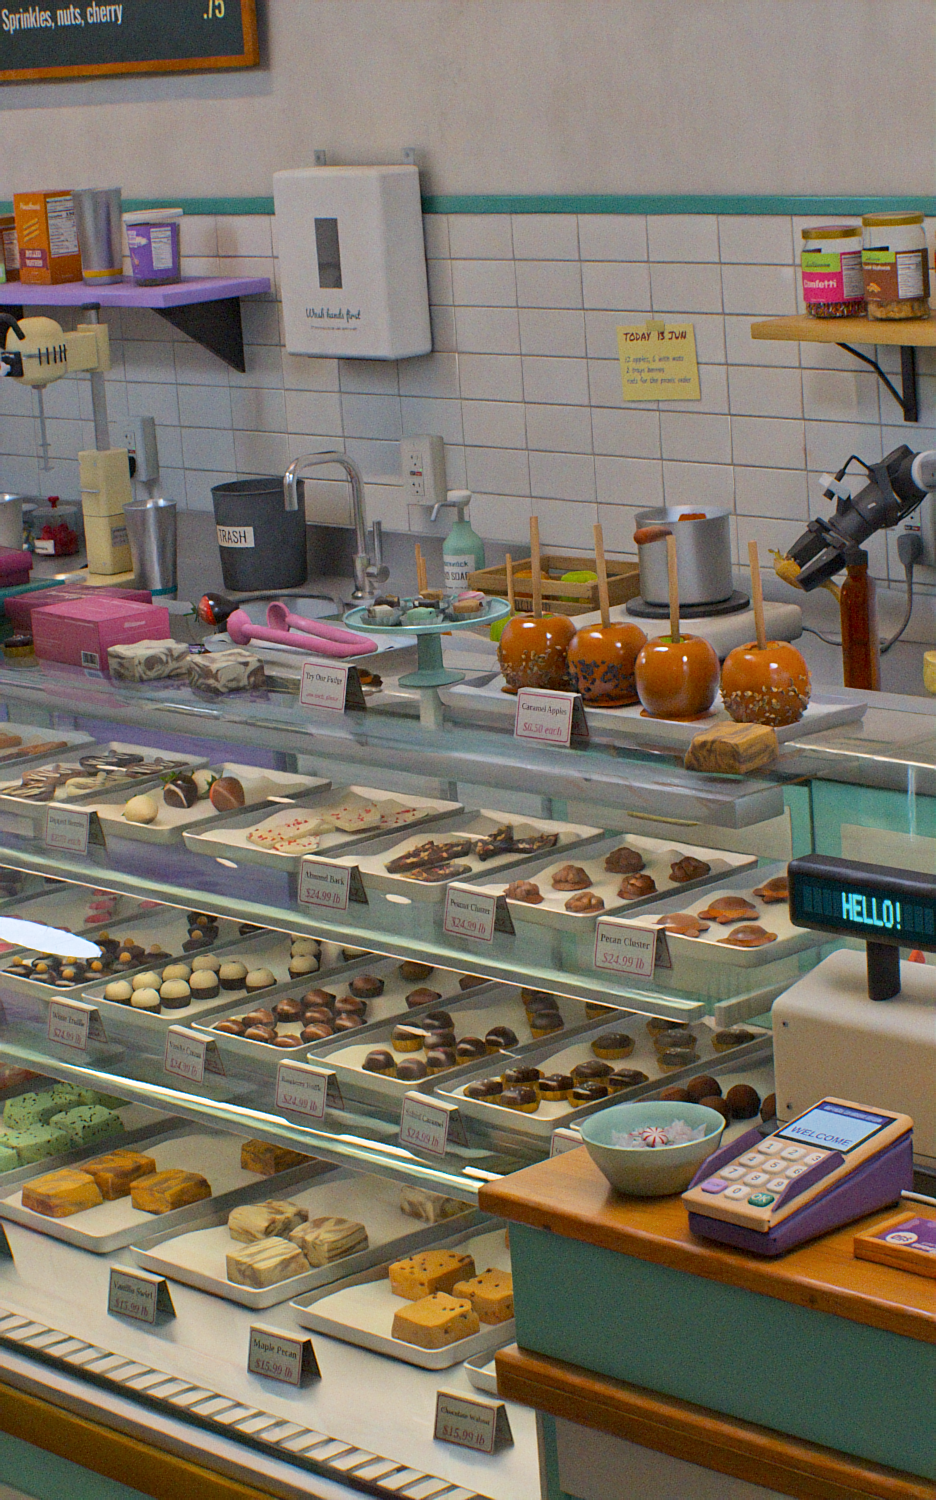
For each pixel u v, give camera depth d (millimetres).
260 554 6121
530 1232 2624
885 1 5097
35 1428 3076
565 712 3026
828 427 5349
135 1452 2964
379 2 5905
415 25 5851
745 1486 2514
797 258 5323
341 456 5911
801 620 5279
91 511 6219
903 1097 2681
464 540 5800
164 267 6223
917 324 4948
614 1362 2583
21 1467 3135
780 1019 2763
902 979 2738
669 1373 2540
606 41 5534
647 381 5610
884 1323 2338
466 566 5802
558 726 3031
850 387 5299
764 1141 2516
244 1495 2858
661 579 5233
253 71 6183
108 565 6219
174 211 6210
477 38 5748
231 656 3377
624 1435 2565
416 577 6074
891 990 2716
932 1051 2649
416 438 5999
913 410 5206
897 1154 2497
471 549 5799
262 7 6130
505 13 5688
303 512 6162
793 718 3004
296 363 6247
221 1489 2880
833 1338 2407
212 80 6272
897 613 5284
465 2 5751
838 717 3006
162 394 6551
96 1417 3024
